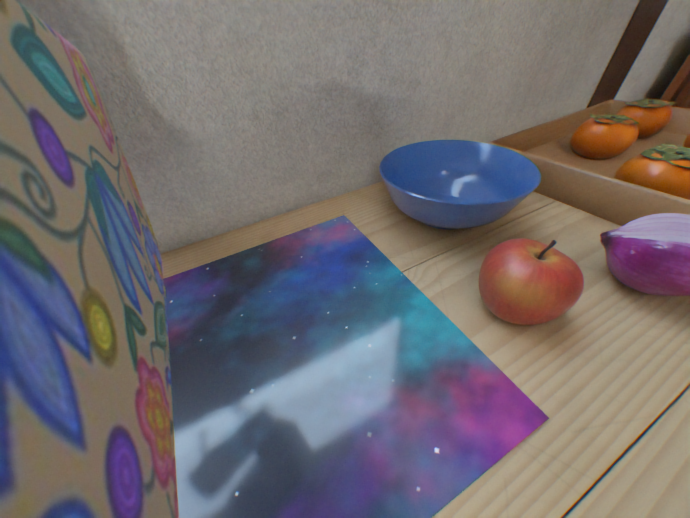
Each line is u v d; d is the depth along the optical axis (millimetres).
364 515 137
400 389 182
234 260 300
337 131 347
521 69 432
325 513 138
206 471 156
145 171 275
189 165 290
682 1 524
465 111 428
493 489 142
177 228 323
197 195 312
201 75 252
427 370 190
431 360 195
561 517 135
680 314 209
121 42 217
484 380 182
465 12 335
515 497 139
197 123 272
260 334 224
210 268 293
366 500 141
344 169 385
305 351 209
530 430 158
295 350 210
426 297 239
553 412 166
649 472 142
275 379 194
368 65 317
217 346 218
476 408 169
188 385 195
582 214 316
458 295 240
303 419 172
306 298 249
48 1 190
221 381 196
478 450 153
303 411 176
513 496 139
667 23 543
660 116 413
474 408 169
